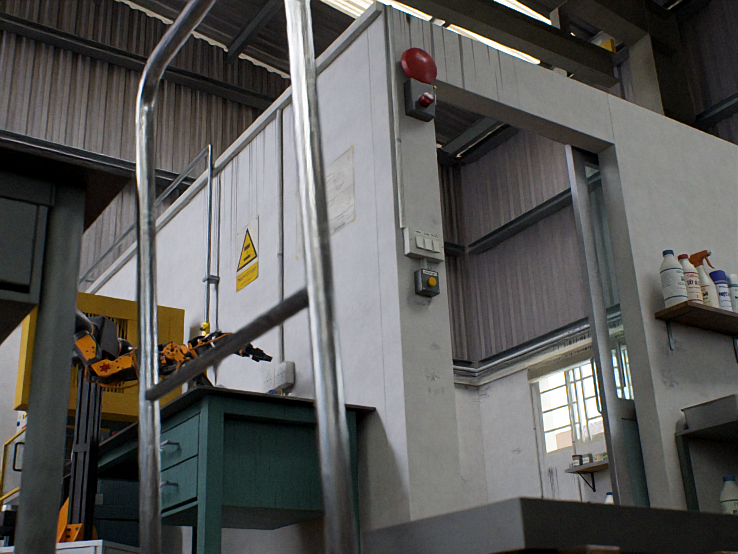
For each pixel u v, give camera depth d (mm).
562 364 7332
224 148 7757
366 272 3124
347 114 3431
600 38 7561
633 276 3662
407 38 3373
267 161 3947
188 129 7593
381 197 3129
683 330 3706
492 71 3583
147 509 1066
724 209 4175
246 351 3248
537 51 6087
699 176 4151
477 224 8871
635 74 6808
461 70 3482
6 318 1246
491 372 8105
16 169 1245
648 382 3509
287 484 2775
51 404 1168
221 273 4143
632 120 4005
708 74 6886
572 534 964
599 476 6887
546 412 7482
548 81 3762
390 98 3219
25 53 7002
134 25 7660
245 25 7768
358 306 3128
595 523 989
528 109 3628
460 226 8976
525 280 8160
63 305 1219
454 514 1016
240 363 3815
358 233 3213
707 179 4180
